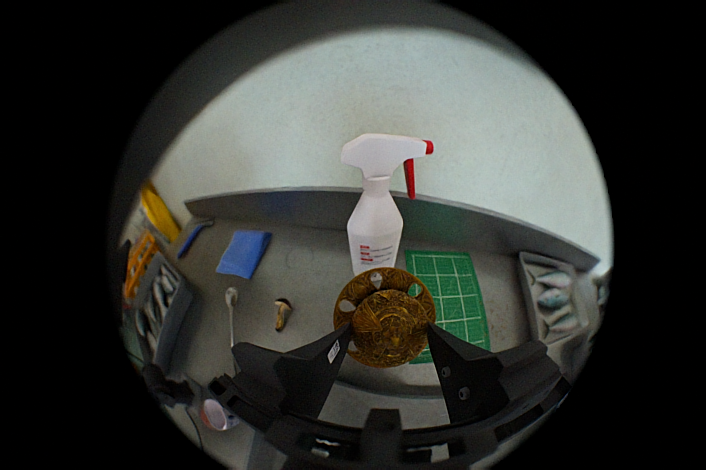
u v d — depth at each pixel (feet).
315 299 0.955
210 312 0.849
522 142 0.433
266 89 0.536
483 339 0.667
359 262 0.854
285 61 0.396
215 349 0.667
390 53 0.350
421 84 0.453
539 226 0.749
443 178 0.836
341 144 0.826
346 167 0.948
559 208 0.527
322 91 0.570
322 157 0.917
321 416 0.491
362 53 0.371
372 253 0.767
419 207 0.970
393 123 0.666
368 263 0.840
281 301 0.834
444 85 0.417
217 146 0.869
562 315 0.495
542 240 0.751
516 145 0.470
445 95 0.459
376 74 0.462
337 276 1.056
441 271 1.013
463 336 0.712
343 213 1.171
